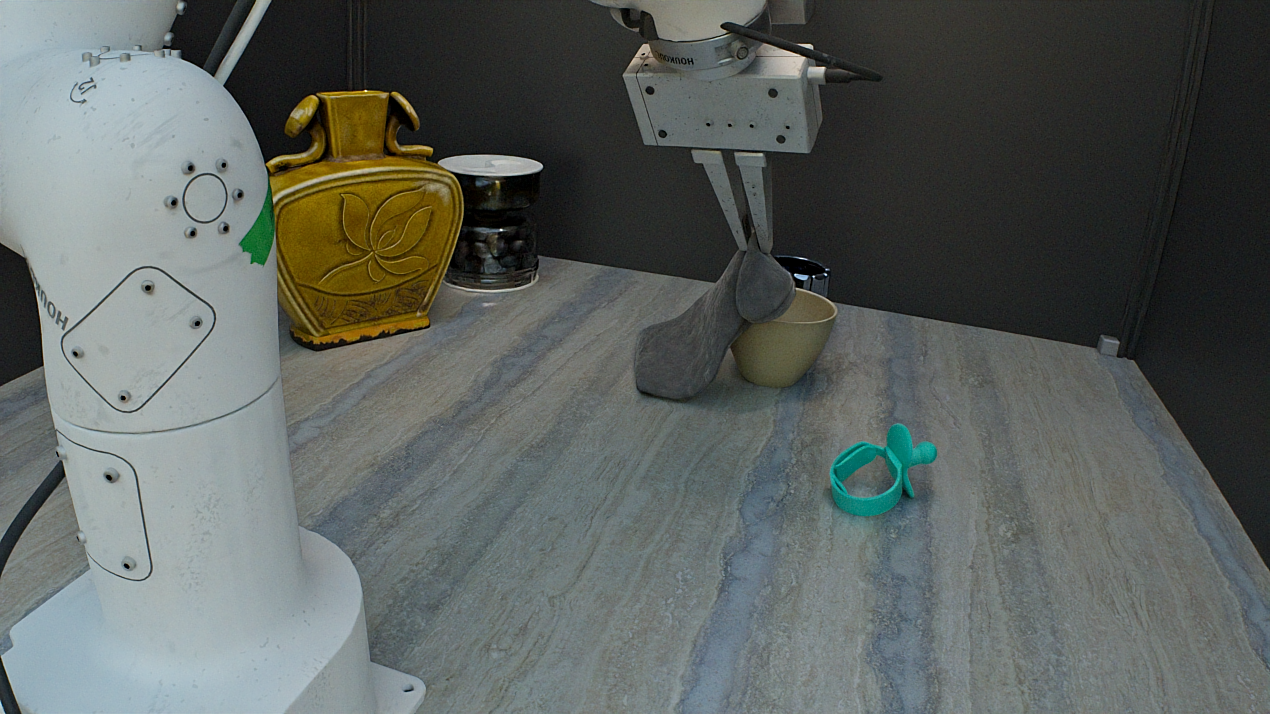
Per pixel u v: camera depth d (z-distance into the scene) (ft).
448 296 2.887
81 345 0.724
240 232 0.778
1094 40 2.547
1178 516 1.831
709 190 3.124
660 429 2.094
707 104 1.738
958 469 1.999
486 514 1.692
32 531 1.460
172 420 0.781
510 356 2.446
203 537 0.842
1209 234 2.270
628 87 1.781
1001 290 2.938
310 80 3.087
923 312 3.052
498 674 1.280
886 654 1.376
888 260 3.023
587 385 2.301
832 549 1.661
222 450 0.830
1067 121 2.668
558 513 1.717
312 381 2.192
